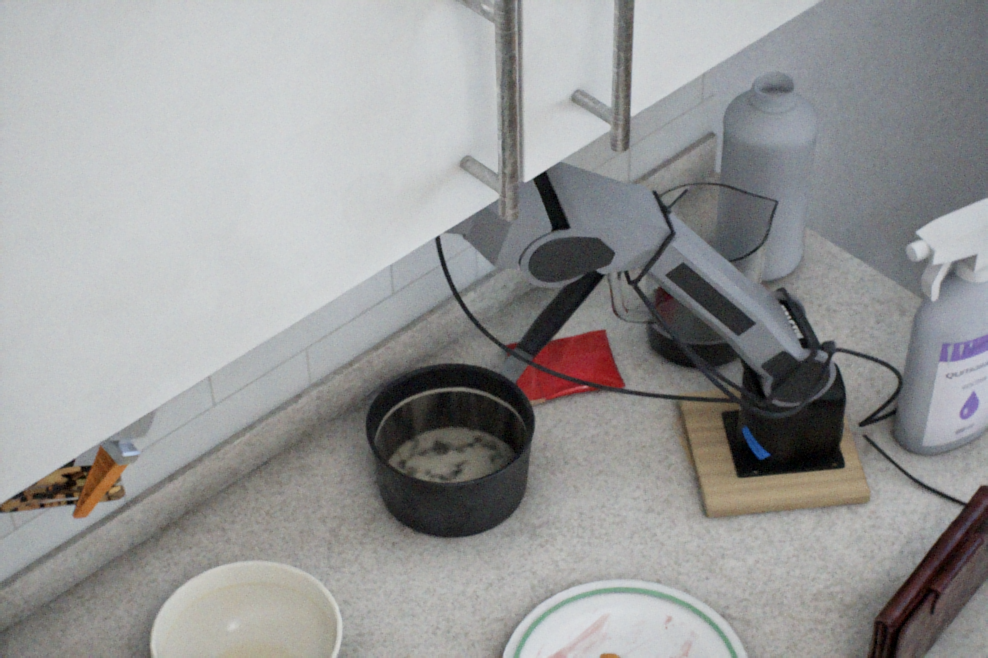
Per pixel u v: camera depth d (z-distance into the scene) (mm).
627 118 1258
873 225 2478
